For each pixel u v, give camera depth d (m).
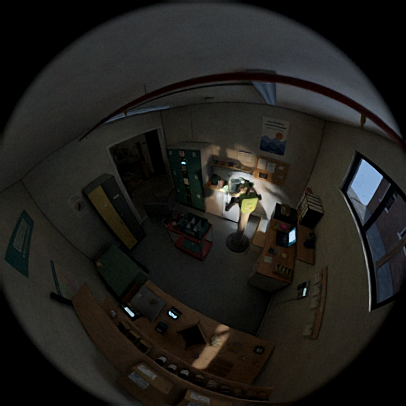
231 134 2.255
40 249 0.557
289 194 2.401
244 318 1.616
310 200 1.332
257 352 0.689
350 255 0.483
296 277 1.305
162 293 1.325
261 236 2.324
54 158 1.003
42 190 0.946
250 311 1.693
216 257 2.581
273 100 0.720
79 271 1.174
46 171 0.936
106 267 1.728
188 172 2.854
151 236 3.087
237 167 2.543
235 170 2.791
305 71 0.143
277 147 1.941
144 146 4.696
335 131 0.834
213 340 0.887
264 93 0.517
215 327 1.002
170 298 1.280
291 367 0.287
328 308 0.452
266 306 1.700
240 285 2.089
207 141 2.633
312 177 1.751
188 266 2.474
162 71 0.287
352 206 0.617
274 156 2.092
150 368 0.279
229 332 0.941
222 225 3.196
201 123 2.377
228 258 2.537
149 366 0.293
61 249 1.079
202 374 0.402
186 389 0.192
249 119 1.860
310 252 1.123
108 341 0.362
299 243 1.242
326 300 0.530
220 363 0.647
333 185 0.984
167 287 2.153
